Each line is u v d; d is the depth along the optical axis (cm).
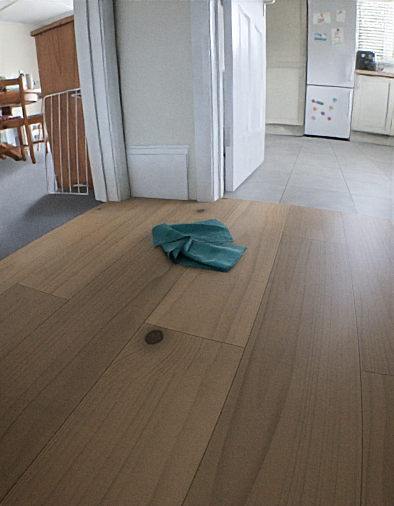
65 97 122.0
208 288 62.8
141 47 93.7
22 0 313.8
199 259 71.2
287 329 50.5
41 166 230.2
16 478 27.4
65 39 107.2
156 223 96.3
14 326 52.5
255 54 130.4
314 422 34.2
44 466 29.3
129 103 106.7
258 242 81.3
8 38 389.3
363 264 68.8
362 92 301.7
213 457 31.2
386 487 25.1
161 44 90.9
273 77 334.0
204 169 107.7
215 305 57.6
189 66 92.0
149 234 88.7
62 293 62.5
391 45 305.9
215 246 77.5
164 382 41.6
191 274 67.9
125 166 117.4
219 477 28.9
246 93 122.6
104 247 82.1
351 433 32.0
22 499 25.3
